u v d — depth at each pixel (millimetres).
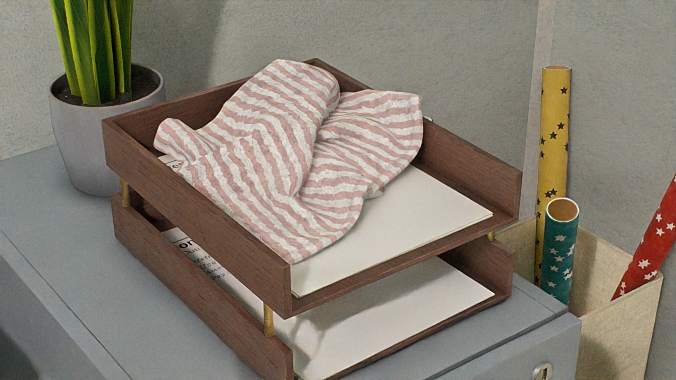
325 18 1533
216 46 1444
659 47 1661
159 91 1202
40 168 1287
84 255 1129
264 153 1043
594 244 1831
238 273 928
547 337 1015
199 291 1008
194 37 1418
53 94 1220
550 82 1785
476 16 1710
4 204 1217
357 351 971
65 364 1054
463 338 1008
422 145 1088
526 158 1928
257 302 1034
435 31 1670
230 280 1066
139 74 1266
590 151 1845
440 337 1010
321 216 995
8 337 1211
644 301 1718
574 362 1058
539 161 1836
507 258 1032
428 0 1636
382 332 994
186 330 1020
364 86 1147
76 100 1204
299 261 943
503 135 1866
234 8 1436
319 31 1536
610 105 1777
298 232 974
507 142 1880
